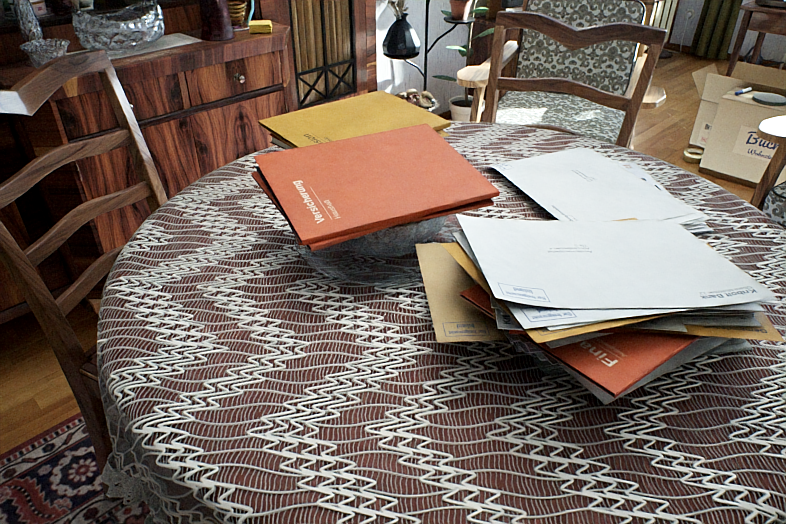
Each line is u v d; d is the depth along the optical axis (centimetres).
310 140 122.5
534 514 60.8
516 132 146.4
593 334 67.6
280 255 101.0
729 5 462.9
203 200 117.3
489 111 165.8
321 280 94.9
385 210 89.3
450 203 91.6
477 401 73.8
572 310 65.0
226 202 116.9
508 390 75.1
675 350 65.8
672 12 446.6
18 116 156.5
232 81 186.1
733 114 290.6
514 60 303.0
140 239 104.9
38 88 115.9
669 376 77.3
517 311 64.4
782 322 86.4
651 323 67.8
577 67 284.6
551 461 66.3
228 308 89.0
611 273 72.3
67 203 167.9
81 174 164.4
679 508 60.9
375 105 139.6
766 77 327.8
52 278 190.4
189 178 188.7
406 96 307.6
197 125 183.5
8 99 110.8
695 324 68.4
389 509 61.2
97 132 163.7
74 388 127.0
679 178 125.0
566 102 280.4
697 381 76.4
